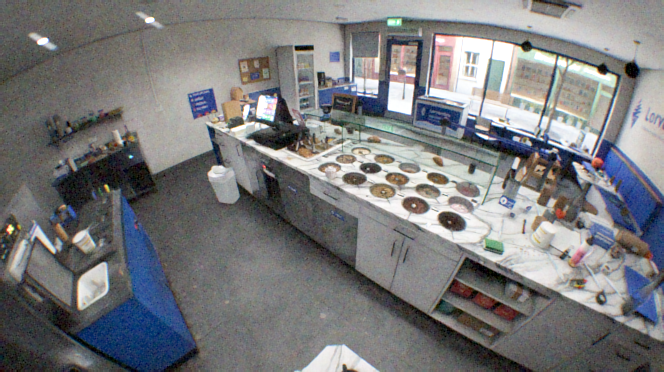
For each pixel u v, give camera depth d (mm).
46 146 1575
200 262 1905
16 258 307
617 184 1877
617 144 2289
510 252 903
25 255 372
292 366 1208
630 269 620
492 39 3401
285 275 1850
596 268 717
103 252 831
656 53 745
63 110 1671
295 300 1647
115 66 2112
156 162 3230
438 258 1127
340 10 3490
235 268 1883
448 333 1364
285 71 4350
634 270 600
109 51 1936
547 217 998
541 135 3577
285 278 1824
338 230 1676
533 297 918
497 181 1457
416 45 4452
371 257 1546
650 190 1228
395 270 1437
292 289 1733
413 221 1125
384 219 1285
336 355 594
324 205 1651
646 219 1214
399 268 1389
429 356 1238
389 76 5303
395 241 1273
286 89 4594
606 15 864
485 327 1165
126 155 2365
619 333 459
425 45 4314
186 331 1159
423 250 1179
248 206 2675
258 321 1473
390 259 1411
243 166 2488
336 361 577
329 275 1861
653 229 1086
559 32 2084
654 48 703
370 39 5140
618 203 1801
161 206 2637
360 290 1732
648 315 381
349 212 1482
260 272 1864
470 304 1177
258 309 1559
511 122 3608
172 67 2847
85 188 1962
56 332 395
